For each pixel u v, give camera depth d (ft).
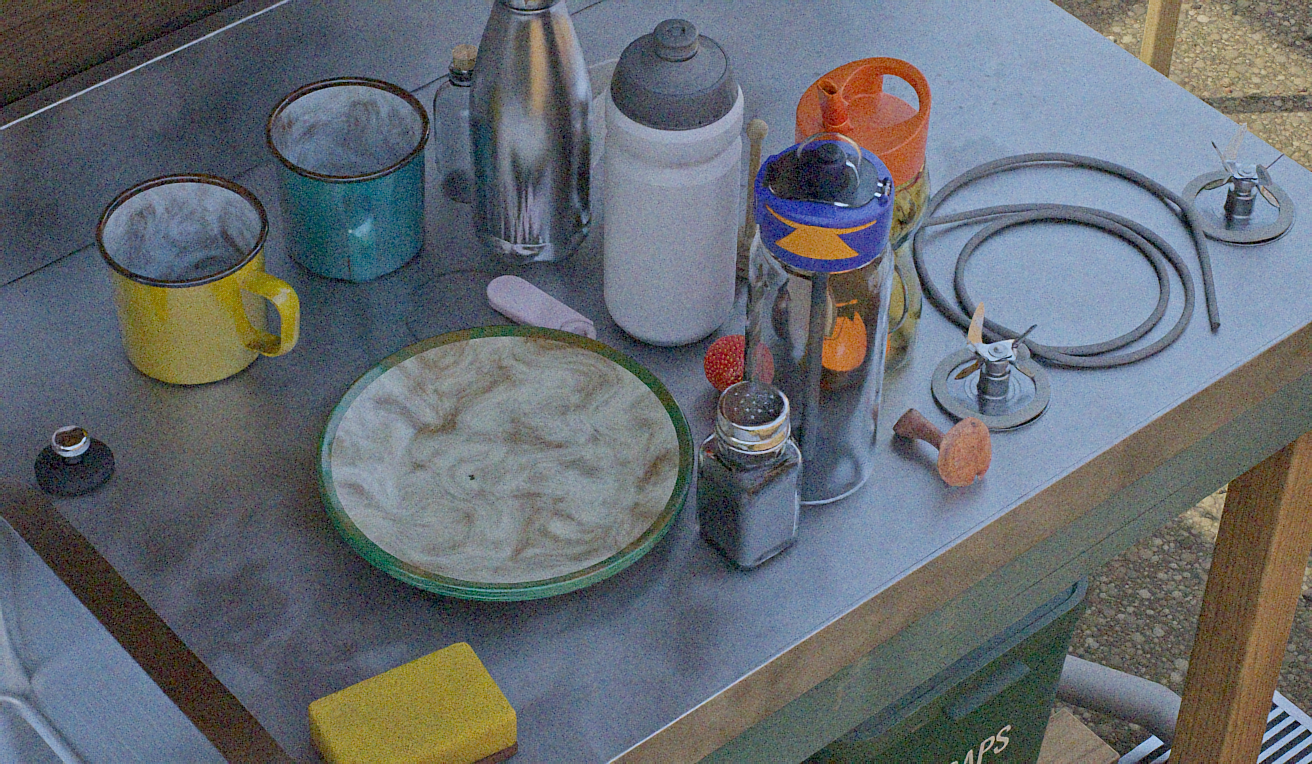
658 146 5.126
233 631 4.989
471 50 5.595
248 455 5.285
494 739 4.745
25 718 5.459
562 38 5.315
